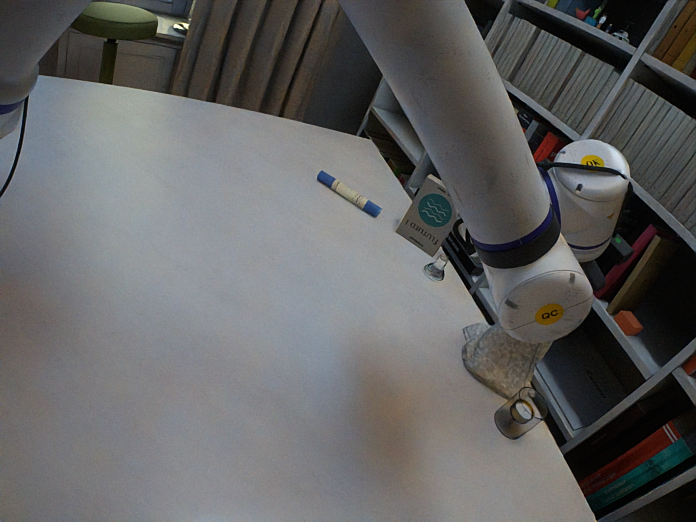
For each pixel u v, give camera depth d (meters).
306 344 0.726
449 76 0.289
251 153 1.156
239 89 2.160
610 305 0.833
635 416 0.753
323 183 1.175
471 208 0.368
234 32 1.852
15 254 0.603
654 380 0.714
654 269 0.804
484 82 0.296
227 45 1.943
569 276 0.367
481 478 0.645
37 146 0.821
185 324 0.656
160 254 0.744
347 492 0.549
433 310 0.939
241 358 0.652
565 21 0.938
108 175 0.848
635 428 0.882
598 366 1.126
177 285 0.708
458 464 0.651
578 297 0.377
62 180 0.777
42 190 0.733
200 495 0.471
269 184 1.068
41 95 0.980
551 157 1.020
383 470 0.596
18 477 0.385
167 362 0.592
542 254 0.379
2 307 0.527
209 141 1.119
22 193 0.704
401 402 0.709
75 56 1.792
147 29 1.392
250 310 0.733
